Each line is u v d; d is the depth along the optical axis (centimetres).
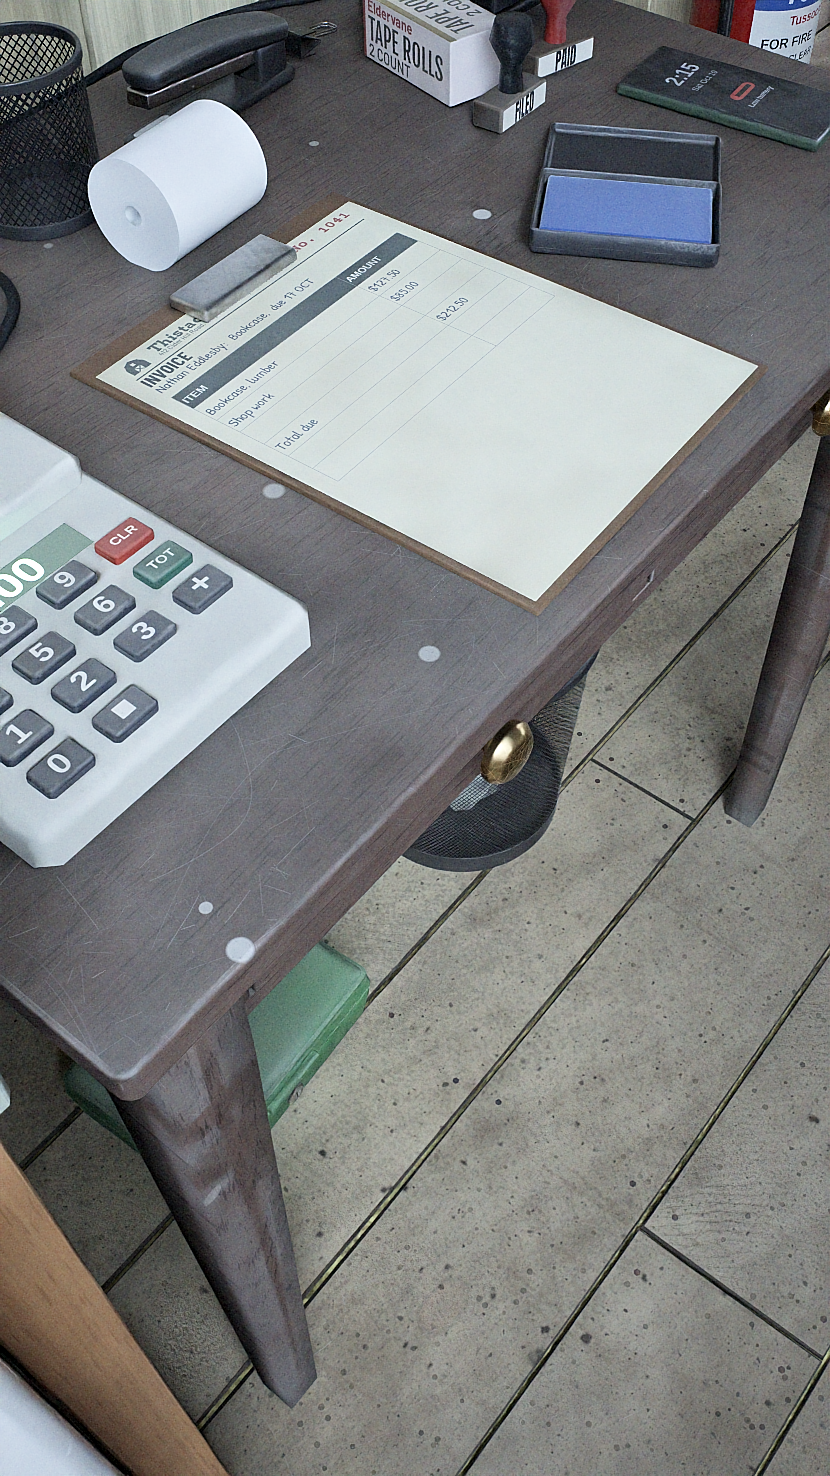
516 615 61.0
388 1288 116.0
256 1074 63.4
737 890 140.8
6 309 76.0
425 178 84.5
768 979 134.3
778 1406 109.5
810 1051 129.4
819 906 139.5
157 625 55.6
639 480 66.0
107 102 91.1
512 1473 106.6
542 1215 119.9
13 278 77.9
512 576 61.9
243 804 54.6
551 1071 128.4
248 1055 61.4
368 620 60.8
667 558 78.5
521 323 74.0
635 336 73.3
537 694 72.3
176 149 74.5
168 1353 112.5
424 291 76.0
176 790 55.1
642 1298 115.1
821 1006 132.3
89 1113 122.5
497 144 87.1
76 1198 120.7
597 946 137.0
